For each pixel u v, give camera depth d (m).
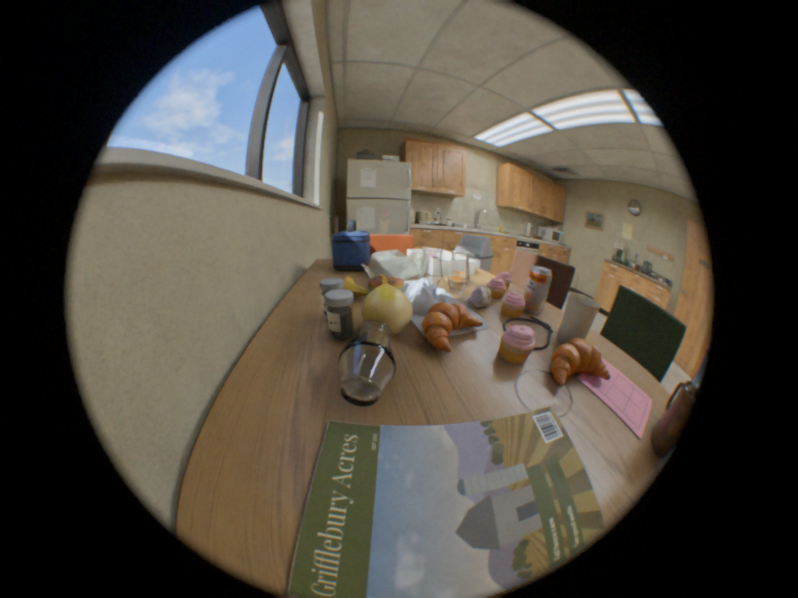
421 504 0.094
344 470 0.124
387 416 0.191
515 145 2.003
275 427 0.159
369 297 0.321
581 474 0.067
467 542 0.051
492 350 0.301
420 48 0.563
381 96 1.330
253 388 0.204
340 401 0.208
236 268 0.343
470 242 2.067
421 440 0.157
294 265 0.789
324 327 0.365
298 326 0.363
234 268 0.335
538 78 0.495
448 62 0.690
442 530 0.068
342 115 1.713
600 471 0.055
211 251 0.251
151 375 0.098
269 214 0.499
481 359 0.281
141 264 0.097
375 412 0.196
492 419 0.172
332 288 0.357
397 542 0.060
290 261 0.733
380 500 0.099
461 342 0.327
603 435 0.096
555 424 0.142
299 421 0.173
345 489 0.106
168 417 0.102
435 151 2.151
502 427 0.159
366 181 1.861
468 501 0.090
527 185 2.509
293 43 0.276
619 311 0.433
